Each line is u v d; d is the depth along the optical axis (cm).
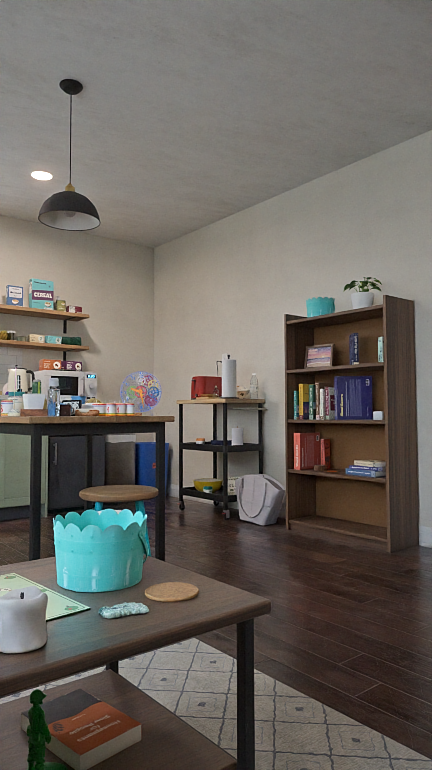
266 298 438.8
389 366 318.8
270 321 434.5
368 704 149.3
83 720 107.7
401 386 325.3
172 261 542.2
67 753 99.1
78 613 94.5
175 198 438.3
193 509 455.0
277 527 381.9
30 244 488.3
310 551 315.1
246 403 445.0
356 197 374.5
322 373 382.6
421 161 337.9
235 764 99.5
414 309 338.5
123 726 105.5
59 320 502.0
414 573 271.2
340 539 341.2
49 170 387.3
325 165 380.9
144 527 112.3
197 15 237.1
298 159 371.7
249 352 452.2
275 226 433.5
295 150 359.0
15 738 107.0
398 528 317.4
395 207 351.0
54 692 124.6
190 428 511.0
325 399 359.6
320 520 369.4
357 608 222.8
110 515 123.4
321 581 258.8
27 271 485.6
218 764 98.8
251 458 446.4
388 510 313.5
